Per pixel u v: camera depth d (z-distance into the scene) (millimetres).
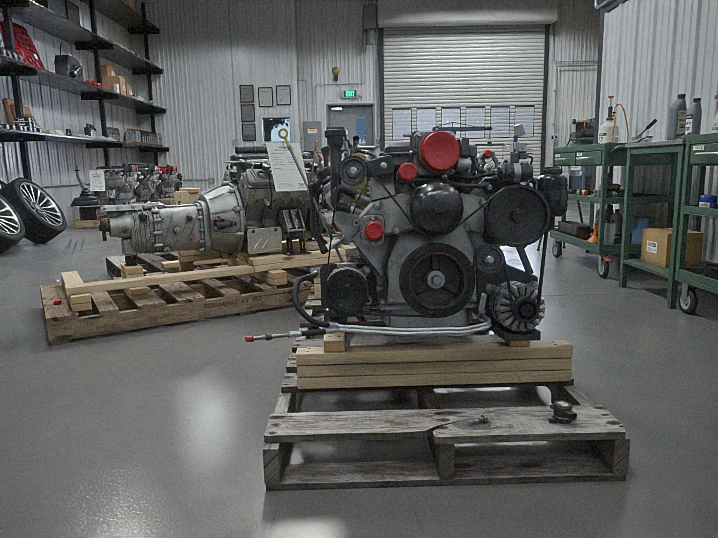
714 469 1451
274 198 3307
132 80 11320
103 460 1568
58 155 8321
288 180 3217
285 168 3227
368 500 1351
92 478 1477
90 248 5987
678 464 1479
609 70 4802
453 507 1316
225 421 1794
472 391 1986
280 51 11353
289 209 3444
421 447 1599
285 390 1721
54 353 2512
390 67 11807
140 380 2163
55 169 8258
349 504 1337
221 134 11634
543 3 11237
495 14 11261
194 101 11509
